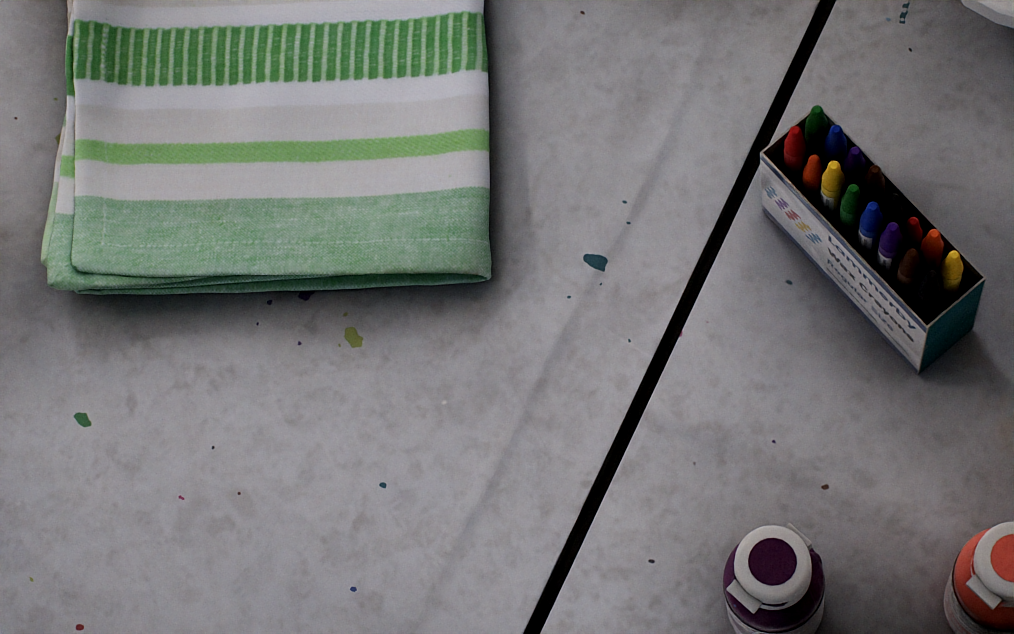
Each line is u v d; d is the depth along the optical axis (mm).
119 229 901
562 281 889
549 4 921
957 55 894
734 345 873
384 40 915
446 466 874
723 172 893
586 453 869
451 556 865
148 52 925
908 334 828
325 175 903
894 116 891
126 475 889
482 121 900
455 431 878
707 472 861
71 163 912
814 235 843
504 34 920
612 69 910
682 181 894
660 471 863
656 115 903
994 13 835
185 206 905
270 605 868
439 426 879
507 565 861
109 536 883
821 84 898
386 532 871
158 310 906
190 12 928
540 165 903
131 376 900
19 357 909
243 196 903
